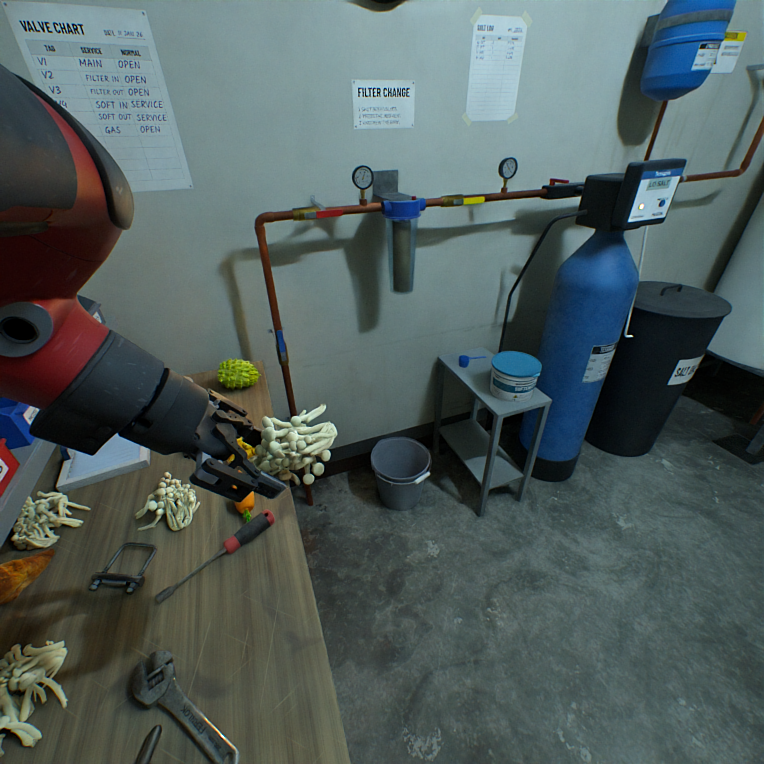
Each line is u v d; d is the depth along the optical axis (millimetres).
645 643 1350
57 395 291
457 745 1136
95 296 1242
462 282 1723
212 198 1221
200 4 1003
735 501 1845
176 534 760
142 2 967
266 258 1222
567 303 1522
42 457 623
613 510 1813
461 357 1785
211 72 1073
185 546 737
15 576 652
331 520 1803
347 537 1725
